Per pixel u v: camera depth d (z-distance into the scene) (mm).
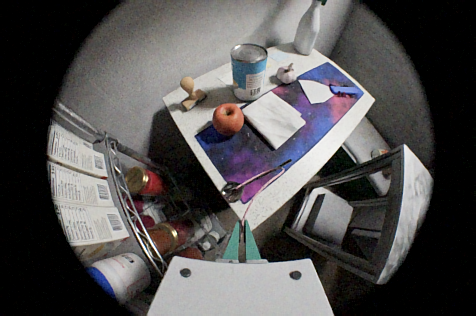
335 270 743
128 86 258
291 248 835
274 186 253
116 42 160
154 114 385
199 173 1027
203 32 272
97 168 183
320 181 753
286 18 355
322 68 382
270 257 817
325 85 351
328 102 327
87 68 148
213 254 825
